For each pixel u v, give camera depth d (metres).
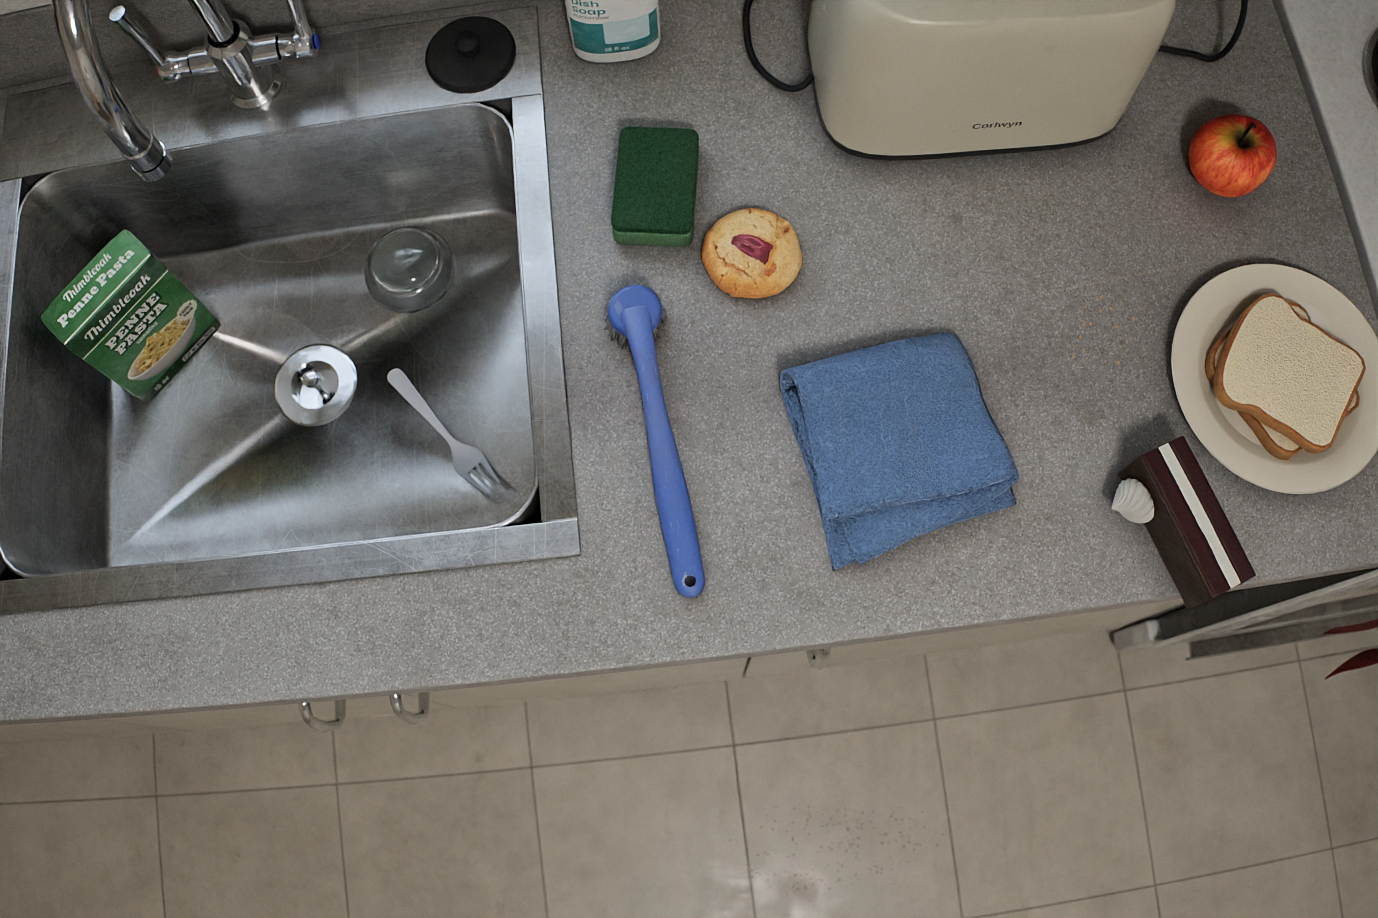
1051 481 0.900
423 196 1.116
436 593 0.877
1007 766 1.722
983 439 0.883
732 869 1.684
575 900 1.671
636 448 0.907
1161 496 0.843
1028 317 0.936
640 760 1.726
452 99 0.986
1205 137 0.923
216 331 1.124
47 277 1.005
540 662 0.863
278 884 1.671
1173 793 1.709
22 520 0.925
